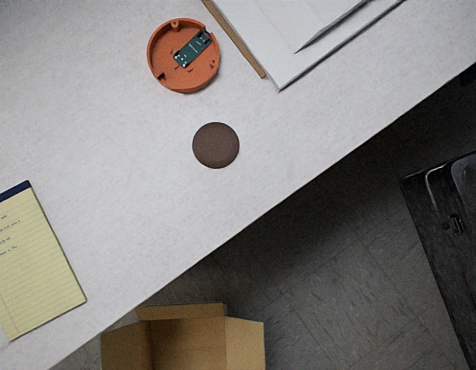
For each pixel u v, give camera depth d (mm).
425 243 1361
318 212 1388
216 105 662
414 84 665
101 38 671
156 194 651
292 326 1359
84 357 1351
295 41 645
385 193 1393
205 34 668
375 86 665
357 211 1388
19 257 636
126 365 1156
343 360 1351
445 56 669
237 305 1364
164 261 643
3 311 630
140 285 641
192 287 1368
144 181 653
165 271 642
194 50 663
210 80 659
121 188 652
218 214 649
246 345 1155
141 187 652
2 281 633
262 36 654
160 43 667
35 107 662
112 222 648
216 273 1372
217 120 660
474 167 1046
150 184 652
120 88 664
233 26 655
